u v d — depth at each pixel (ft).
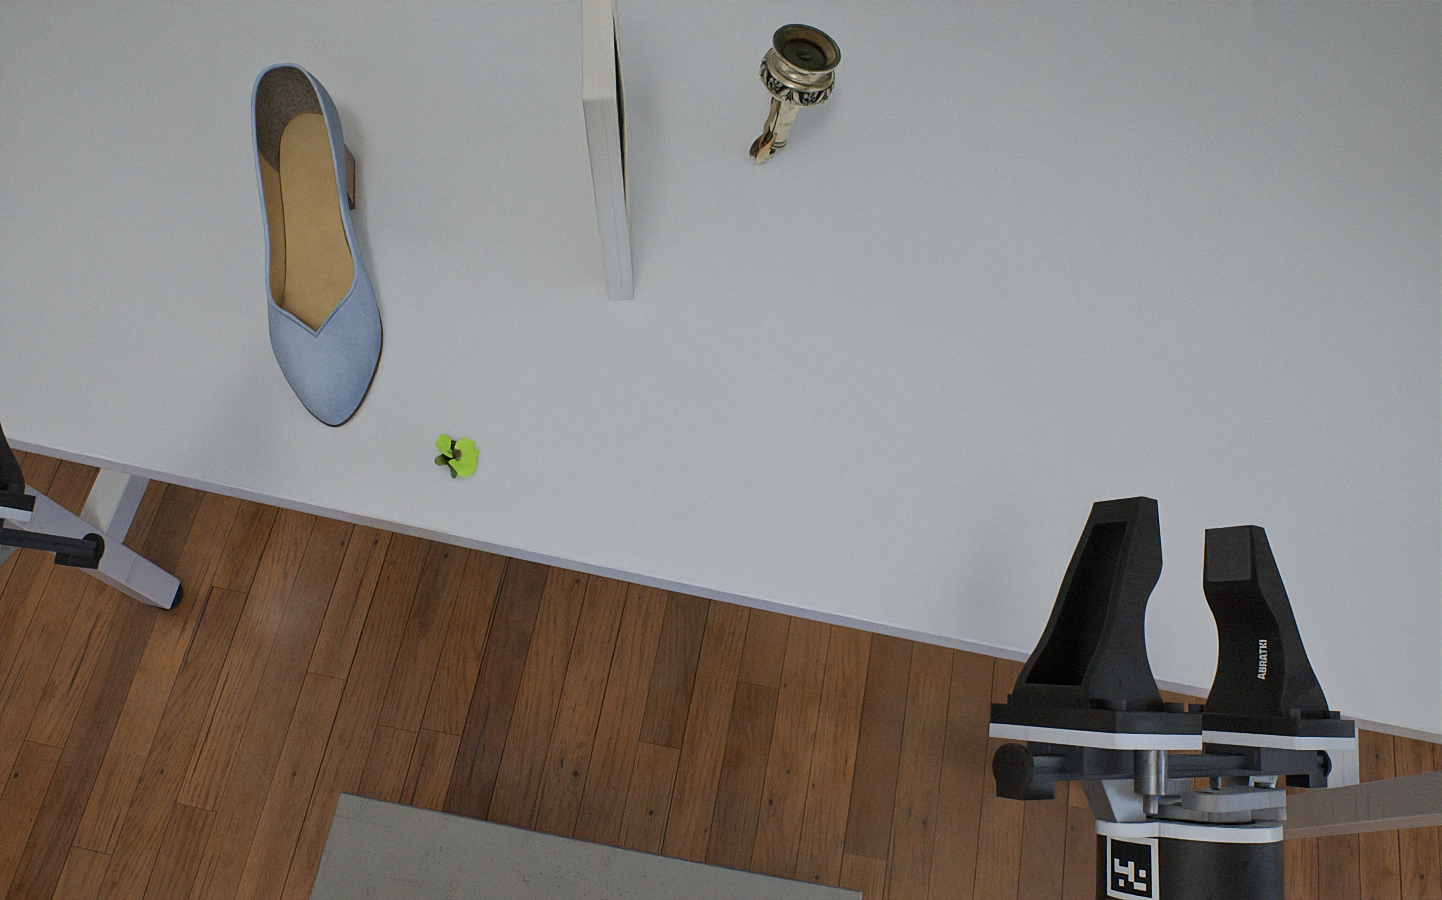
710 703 4.433
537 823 4.214
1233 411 2.398
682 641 4.532
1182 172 2.665
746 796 4.290
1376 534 2.292
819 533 2.241
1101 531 1.062
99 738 4.260
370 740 4.311
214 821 4.156
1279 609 1.146
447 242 2.488
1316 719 1.089
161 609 4.481
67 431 2.260
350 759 4.278
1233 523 2.289
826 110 2.691
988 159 2.652
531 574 4.620
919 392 2.383
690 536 2.227
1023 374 2.412
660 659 4.497
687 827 4.233
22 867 4.050
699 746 4.361
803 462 2.304
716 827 4.237
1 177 2.516
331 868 2.689
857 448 2.322
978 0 2.869
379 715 4.353
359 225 2.498
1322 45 2.867
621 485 2.265
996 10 2.857
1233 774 1.088
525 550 2.207
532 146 2.609
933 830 4.265
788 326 2.435
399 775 4.262
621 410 2.335
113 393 2.300
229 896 4.049
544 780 4.281
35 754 4.222
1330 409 2.411
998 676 4.527
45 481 4.690
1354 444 2.378
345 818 2.739
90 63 2.665
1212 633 2.188
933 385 2.391
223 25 2.730
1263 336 2.481
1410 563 2.268
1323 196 2.657
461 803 4.231
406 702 4.379
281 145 2.435
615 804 4.256
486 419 2.313
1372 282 2.558
